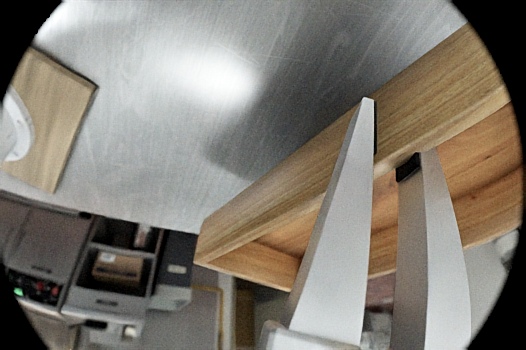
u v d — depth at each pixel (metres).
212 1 0.148
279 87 0.201
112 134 0.232
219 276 2.525
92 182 0.289
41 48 0.157
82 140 0.236
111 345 1.731
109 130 0.228
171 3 0.147
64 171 0.271
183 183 0.297
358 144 0.094
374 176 0.109
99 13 0.146
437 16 0.151
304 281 0.070
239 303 3.638
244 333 3.379
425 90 0.097
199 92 0.202
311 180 0.134
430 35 0.164
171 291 1.682
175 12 0.152
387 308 6.046
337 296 0.067
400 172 0.104
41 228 1.298
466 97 0.079
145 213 0.348
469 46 0.084
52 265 1.214
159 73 0.187
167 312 2.089
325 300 0.066
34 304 1.041
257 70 0.189
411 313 0.072
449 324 0.063
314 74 0.192
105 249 1.461
